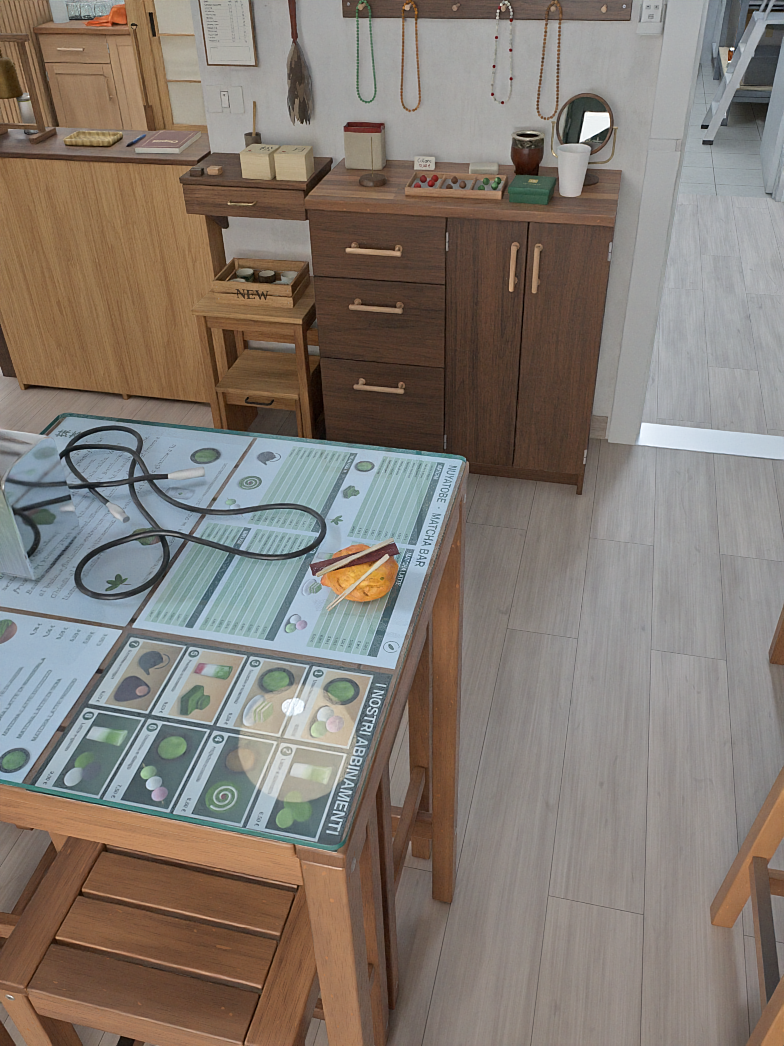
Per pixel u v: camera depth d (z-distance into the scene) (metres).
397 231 2.563
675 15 2.404
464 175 2.624
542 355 2.683
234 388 3.038
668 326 3.927
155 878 1.110
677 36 2.431
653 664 2.366
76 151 2.993
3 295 3.374
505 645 2.434
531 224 2.463
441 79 2.656
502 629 2.483
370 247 2.610
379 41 2.635
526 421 2.828
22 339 3.474
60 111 5.373
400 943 1.793
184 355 3.343
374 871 1.304
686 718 2.222
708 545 2.745
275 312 2.860
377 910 1.370
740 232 4.787
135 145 3.031
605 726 2.209
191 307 3.214
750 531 2.793
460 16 2.531
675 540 2.768
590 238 2.448
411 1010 1.691
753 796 2.040
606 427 3.195
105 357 3.433
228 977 1.012
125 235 3.107
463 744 2.177
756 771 2.093
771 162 5.163
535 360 2.698
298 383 3.054
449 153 2.776
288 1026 0.968
